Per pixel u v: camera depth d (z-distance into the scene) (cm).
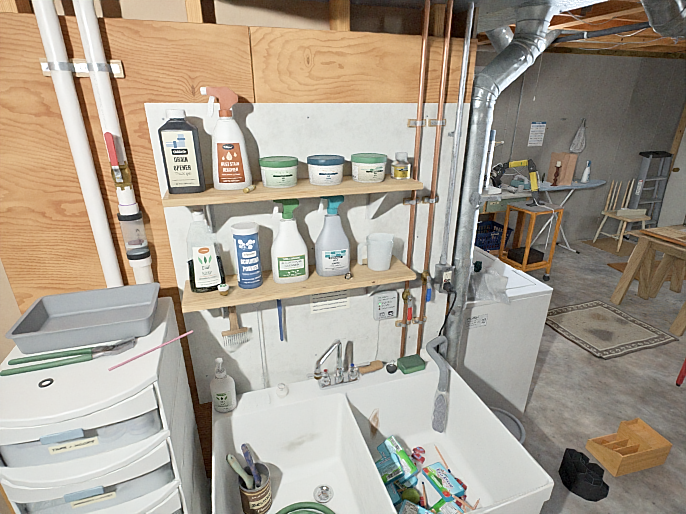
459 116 127.3
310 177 111.4
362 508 123.8
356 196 128.7
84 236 109.1
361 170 112.8
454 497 125.6
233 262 124.0
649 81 482.2
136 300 107.5
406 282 145.1
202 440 147.7
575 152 487.7
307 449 140.8
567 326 334.5
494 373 211.6
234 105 107.4
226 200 98.7
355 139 121.4
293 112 112.8
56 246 107.8
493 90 132.6
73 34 92.2
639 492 193.4
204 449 149.5
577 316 349.8
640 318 348.2
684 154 519.4
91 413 74.0
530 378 223.1
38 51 91.4
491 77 131.2
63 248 108.5
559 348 305.7
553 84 441.8
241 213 119.0
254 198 100.7
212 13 107.4
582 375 275.7
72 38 92.4
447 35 115.6
